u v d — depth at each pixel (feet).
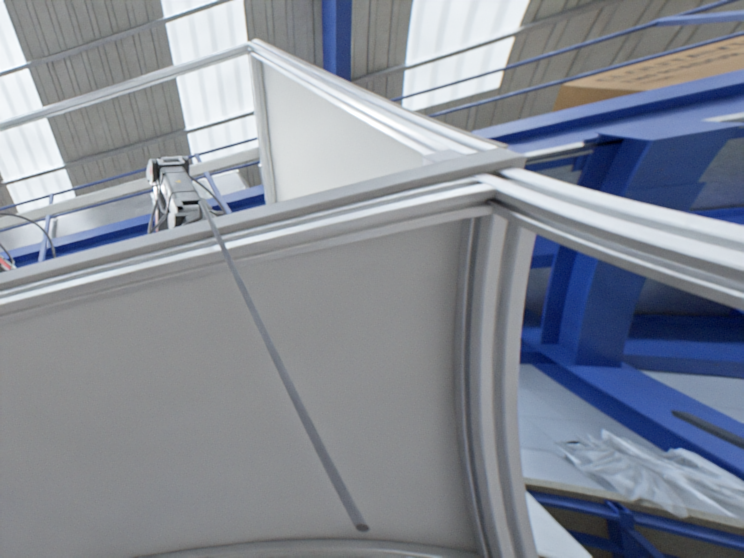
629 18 20.223
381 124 2.475
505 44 20.259
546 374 13.500
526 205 1.707
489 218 1.859
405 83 20.887
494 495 2.677
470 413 2.518
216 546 3.350
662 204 10.623
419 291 2.191
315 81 3.132
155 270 1.985
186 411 2.647
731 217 12.592
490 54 20.416
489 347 2.184
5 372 2.484
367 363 2.437
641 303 14.024
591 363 12.860
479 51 20.333
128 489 3.037
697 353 13.588
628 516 9.952
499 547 2.872
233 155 5.112
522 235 1.885
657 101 11.367
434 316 2.266
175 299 2.227
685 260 1.461
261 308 2.253
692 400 12.352
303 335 2.342
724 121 10.460
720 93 11.355
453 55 19.978
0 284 2.178
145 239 2.112
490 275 1.984
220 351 2.404
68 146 22.406
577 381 13.333
